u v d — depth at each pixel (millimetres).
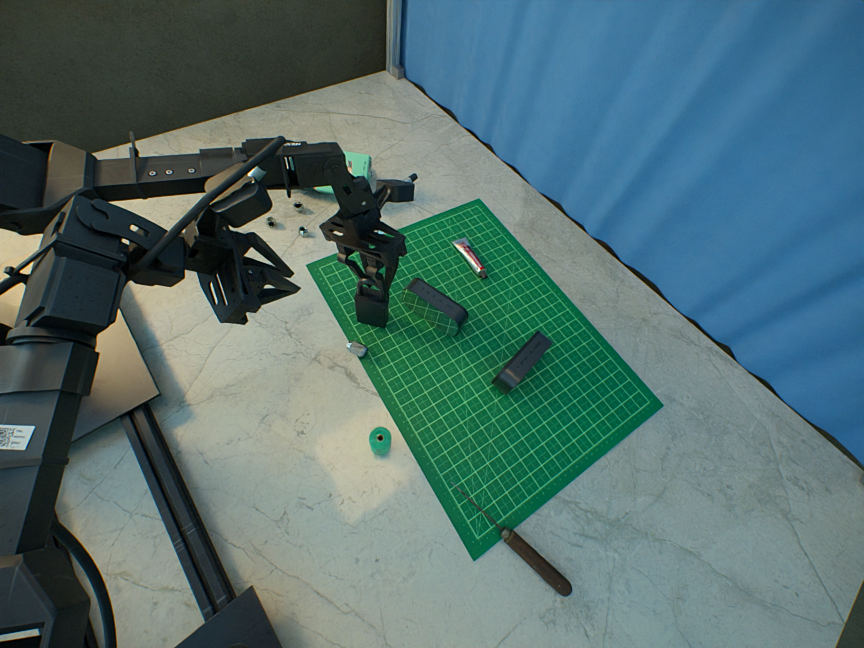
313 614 463
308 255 733
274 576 477
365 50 1279
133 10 858
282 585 473
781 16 466
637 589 518
